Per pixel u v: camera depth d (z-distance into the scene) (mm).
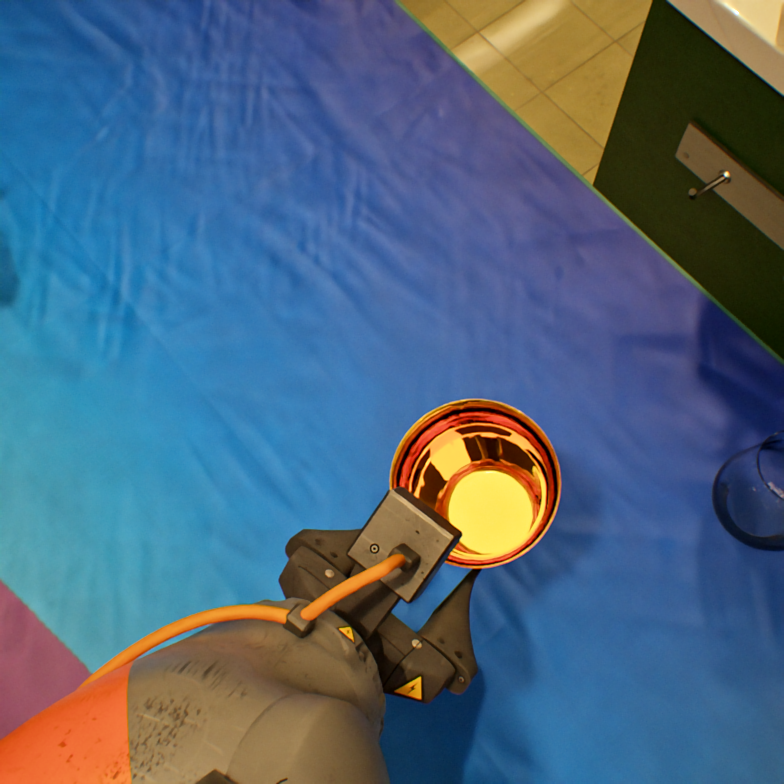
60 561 877
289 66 1099
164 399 939
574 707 830
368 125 1069
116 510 895
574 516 895
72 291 985
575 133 2075
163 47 1108
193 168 1045
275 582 869
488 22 2192
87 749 381
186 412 933
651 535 889
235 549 881
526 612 860
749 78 1027
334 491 903
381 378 949
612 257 1004
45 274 992
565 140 2068
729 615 862
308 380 948
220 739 382
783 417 935
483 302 983
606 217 1023
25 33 1112
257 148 1056
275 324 972
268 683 419
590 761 814
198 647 444
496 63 2147
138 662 435
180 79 1091
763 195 1098
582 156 2052
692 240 1245
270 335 967
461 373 952
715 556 882
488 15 2199
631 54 2156
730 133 1091
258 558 878
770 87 1013
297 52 1107
